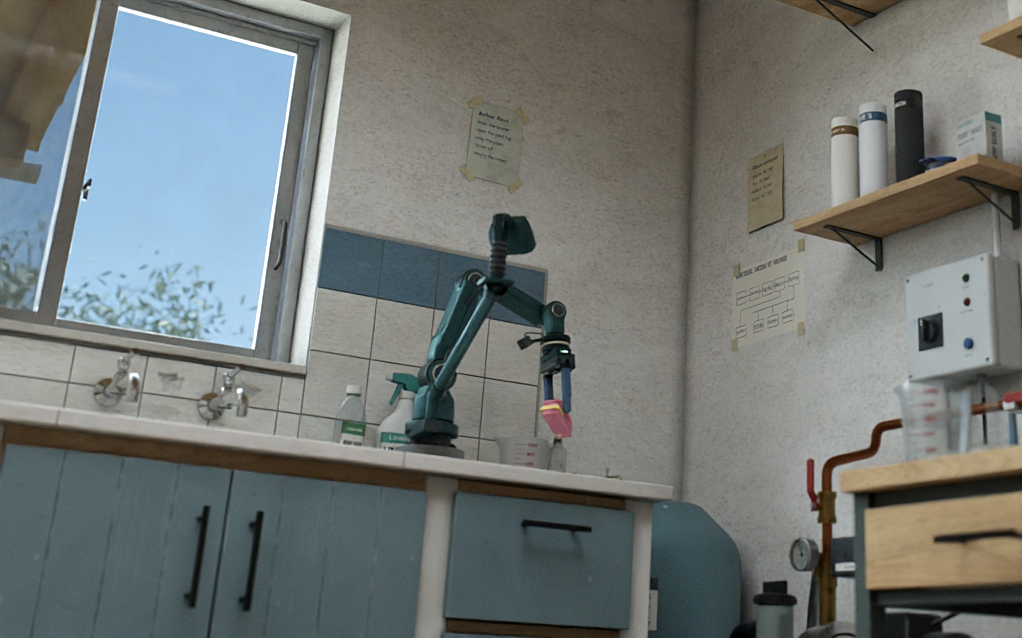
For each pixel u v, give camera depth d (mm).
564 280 3696
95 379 2985
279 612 2477
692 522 3230
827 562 2818
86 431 2392
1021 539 1936
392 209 3486
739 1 4032
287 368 3204
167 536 2414
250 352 3340
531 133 3775
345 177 3443
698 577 3148
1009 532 1904
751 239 3705
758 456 3463
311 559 2534
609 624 2816
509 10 3853
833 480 3211
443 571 2683
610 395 3670
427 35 3688
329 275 3339
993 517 1991
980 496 2045
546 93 3839
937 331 2901
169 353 3073
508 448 3300
